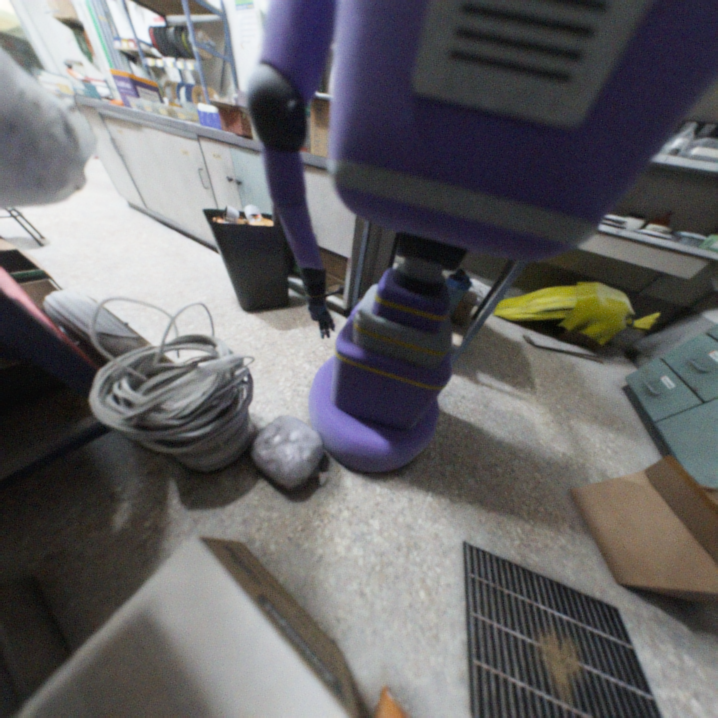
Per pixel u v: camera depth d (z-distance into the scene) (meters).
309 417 0.845
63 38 3.552
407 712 0.410
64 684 0.232
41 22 3.625
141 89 1.507
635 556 0.607
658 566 0.562
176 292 1.301
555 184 0.236
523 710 0.441
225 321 1.185
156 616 0.274
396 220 0.311
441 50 0.202
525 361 1.466
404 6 0.194
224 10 2.088
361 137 0.251
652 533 0.586
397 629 0.489
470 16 0.188
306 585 0.513
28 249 1.346
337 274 1.320
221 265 1.682
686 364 1.117
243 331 1.151
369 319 0.477
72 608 0.430
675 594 0.585
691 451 0.920
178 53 2.329
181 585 0.296
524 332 1.814
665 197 1.386
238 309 1.291
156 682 0.242
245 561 0.435
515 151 0.228
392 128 0.240
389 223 0.327
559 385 1.330
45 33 3.725
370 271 1.410
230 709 0.239
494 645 0.488
